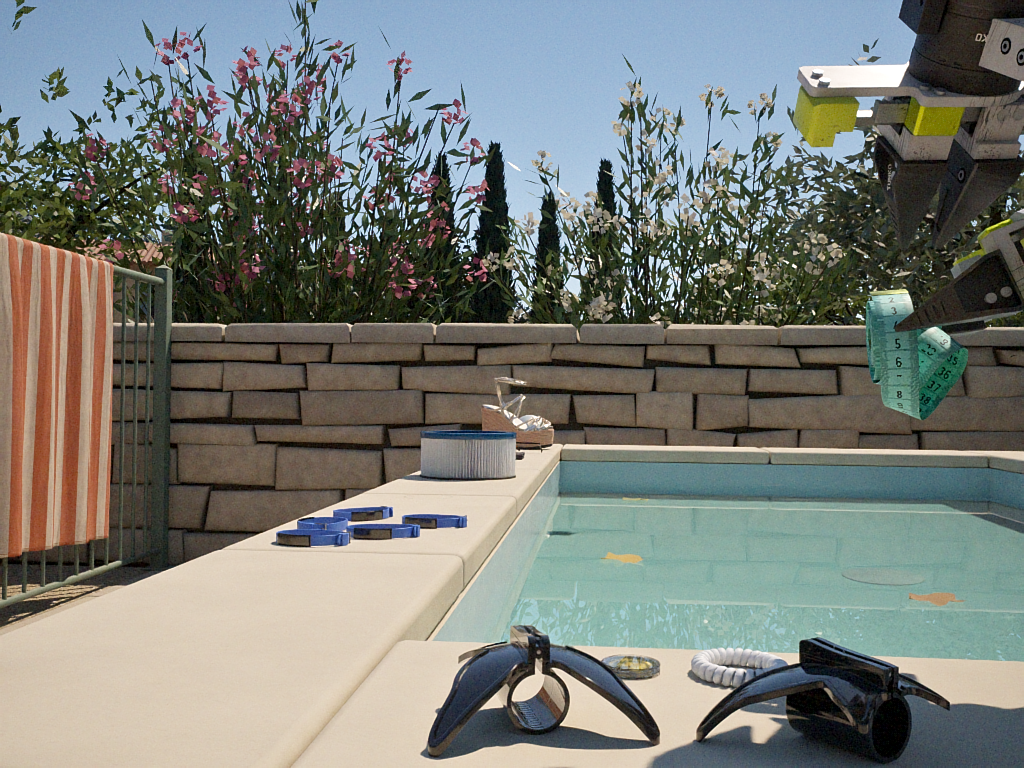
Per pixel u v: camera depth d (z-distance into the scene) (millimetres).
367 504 1430
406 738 454
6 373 2843
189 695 516
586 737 458
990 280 538
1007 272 530
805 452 3034
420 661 586
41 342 3037
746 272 5431
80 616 696
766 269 5730
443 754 435
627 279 5809
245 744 444
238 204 5489
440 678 551
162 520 3893
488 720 481
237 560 935
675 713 495
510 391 3881
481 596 1127
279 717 482
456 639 937
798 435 3794
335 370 3901
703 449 3097
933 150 519
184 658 588
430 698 515
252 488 3987
